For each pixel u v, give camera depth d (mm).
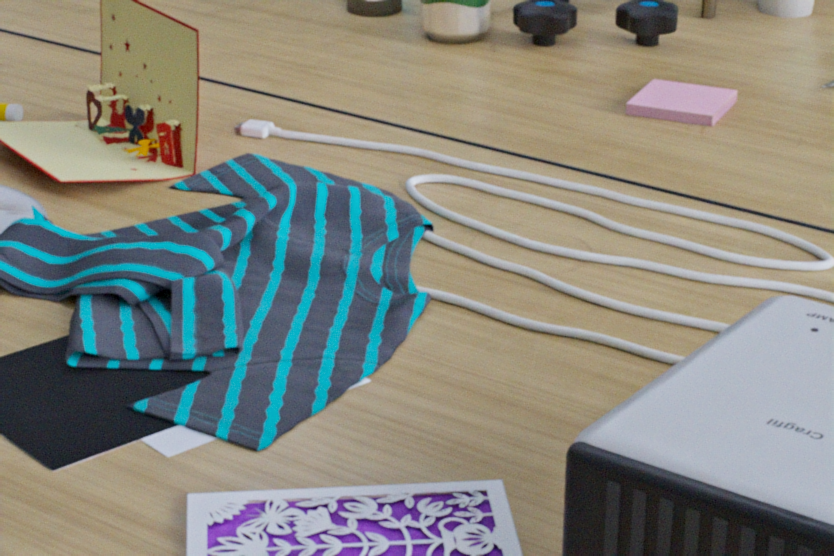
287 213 1401
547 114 1642
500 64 1774
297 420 1122
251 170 1505
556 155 1548
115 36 1583
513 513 1029
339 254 1343
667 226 1408
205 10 1939
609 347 1219
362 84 1717
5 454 1086
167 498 1042
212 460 1081
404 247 1362
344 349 1209
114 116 1607
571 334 1229
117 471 1069
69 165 1483
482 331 1240
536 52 1810
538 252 1362
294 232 1380
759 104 1671
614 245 1374
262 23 1896
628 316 1262
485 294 1294
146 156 1540
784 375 974
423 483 1046
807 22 1911
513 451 1092
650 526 898
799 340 1013
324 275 1309
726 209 1440
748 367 983
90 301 1255
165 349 1197
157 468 1072
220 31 1870
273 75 1740
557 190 1475
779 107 1664
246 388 1155
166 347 1200
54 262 1312
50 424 1117
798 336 1017
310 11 1937
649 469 893
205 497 1031
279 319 1249
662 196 1464
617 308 1268
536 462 1081
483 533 1004
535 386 1168
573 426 1121
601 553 921
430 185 1484
